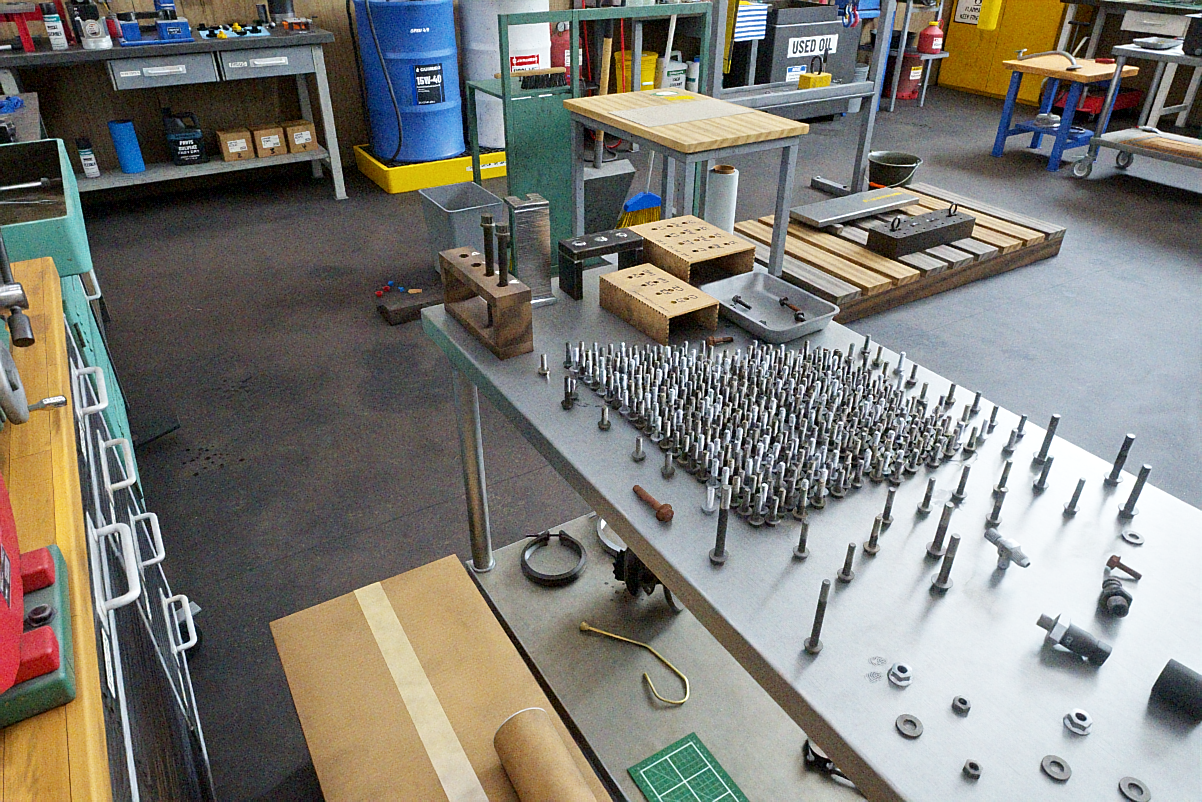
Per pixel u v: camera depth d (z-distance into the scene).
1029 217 4.079
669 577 0.856
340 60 4.927
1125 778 0.632
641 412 1.048
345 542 2.162
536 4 4.779
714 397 1.097
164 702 1.126
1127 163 5.345
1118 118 6.720
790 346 1.264
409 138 4.761
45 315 1.183
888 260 3.560
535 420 1.077
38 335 1.128
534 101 3.313
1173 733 0.670
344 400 2.783
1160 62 5.016
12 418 0.834
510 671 1.310
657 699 1.384
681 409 1.059
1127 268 3.867
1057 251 3.999
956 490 0.941
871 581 0.822
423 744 1.194
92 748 0.578
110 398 2.091
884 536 0.882
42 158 2.188
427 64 4.584
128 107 4.452
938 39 6.484
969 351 3.123
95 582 0.874
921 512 0.915
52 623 0.636
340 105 5.046
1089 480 0.971
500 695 1.270
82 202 4.540
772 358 1.174
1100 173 5.282
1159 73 5.043
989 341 3.197
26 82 4.162
